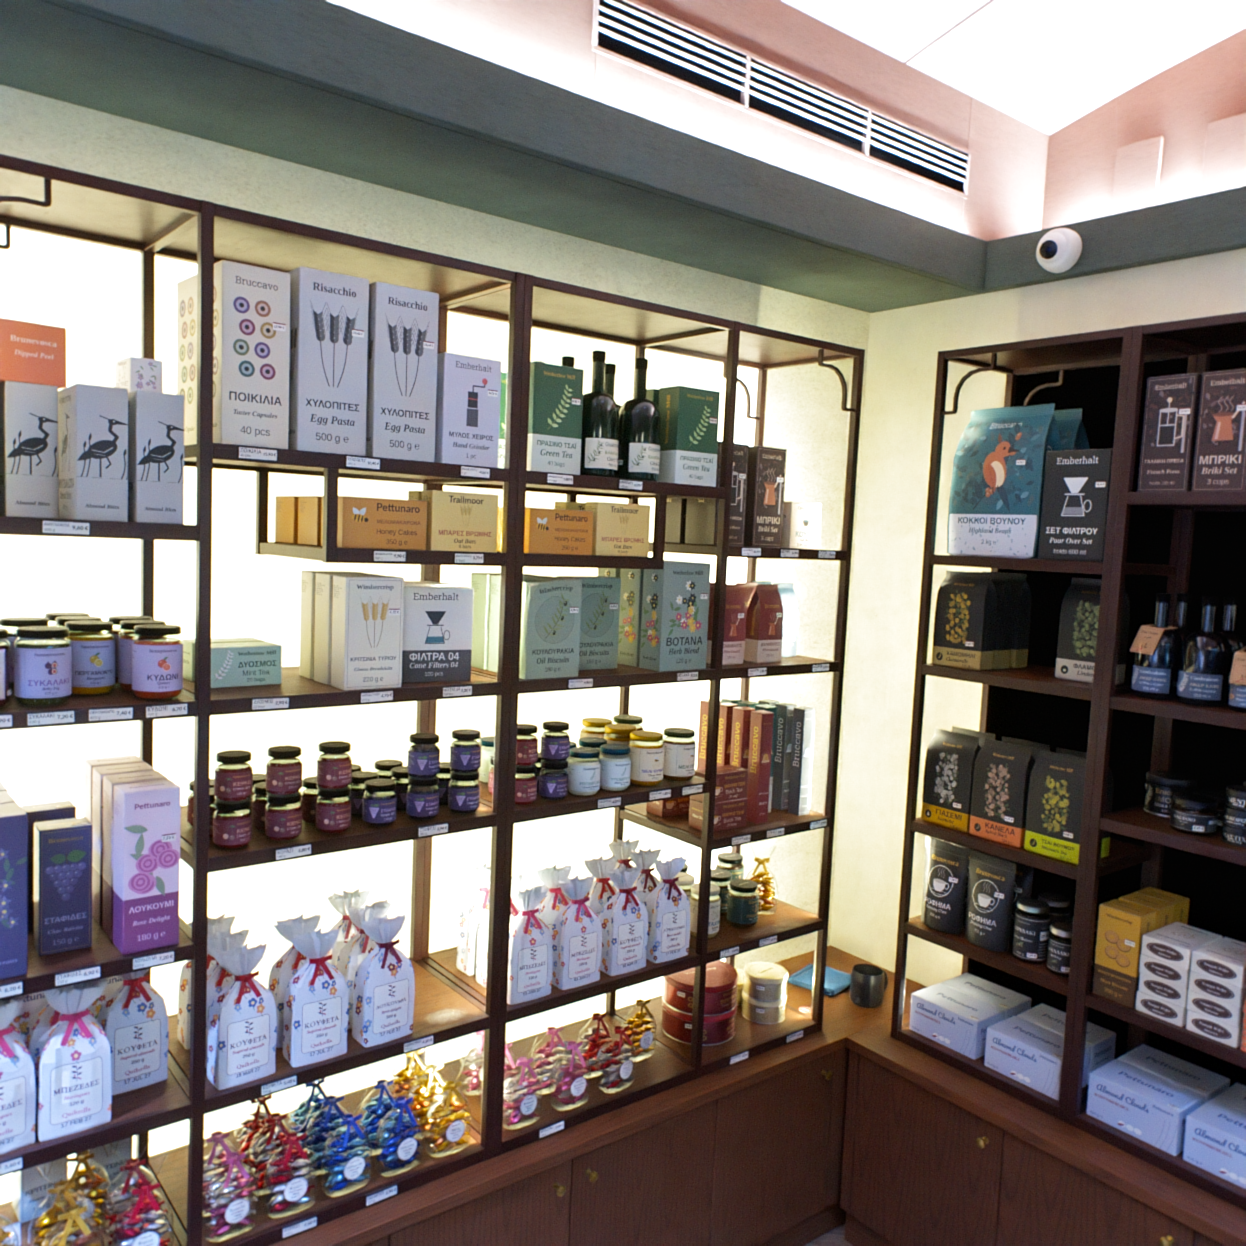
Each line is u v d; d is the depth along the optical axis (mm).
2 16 1523
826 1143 2743
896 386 3109
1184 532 2432
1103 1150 2270
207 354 1645
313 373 1767
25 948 1582
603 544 2179
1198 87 2766
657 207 2245
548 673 2123
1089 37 2655
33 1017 1718
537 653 2102
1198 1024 2160
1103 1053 2524
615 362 2564
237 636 2062
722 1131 2491
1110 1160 2234
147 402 1615
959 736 2624
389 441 1862
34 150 1806
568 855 2622
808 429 3058
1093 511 2317
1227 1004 2117
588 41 2080
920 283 2794
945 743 2639
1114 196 2924
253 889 2132
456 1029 2054
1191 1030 2171
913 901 3100
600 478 2140
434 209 2268
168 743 2002
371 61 1737
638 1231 2351
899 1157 2623
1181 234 2439
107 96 1791
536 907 2322
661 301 2677
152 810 1674
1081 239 2624
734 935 2585
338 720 2209
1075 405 2649
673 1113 2364
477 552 1976
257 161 2033
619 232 2442
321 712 2184
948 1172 2513
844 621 2654
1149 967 2235
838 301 3038
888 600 3147
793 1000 2929
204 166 1975
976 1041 2582
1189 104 2784
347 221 2153
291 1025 1893
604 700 2645
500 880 2082
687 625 2344
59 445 1664
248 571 2063
